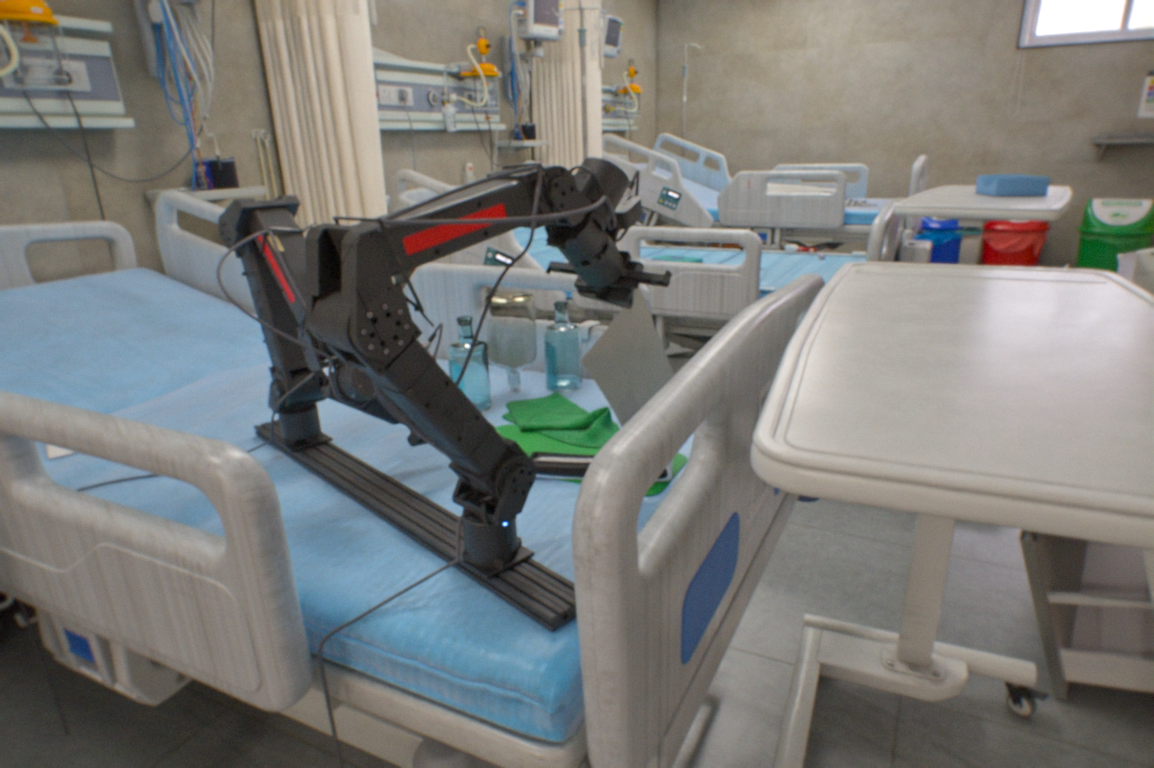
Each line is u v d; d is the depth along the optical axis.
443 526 0.913
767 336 0.902
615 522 0.534
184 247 2.071
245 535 0.676
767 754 1.307
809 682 1.341
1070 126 4.852
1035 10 4.823
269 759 1.324
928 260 2.757
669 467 1.044
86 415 0.776
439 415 0.705
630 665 0.596
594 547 0.536
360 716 1.090
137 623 0.826
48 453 1.202
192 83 2.449
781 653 1.561
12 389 1.411
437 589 0.817
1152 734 1.328
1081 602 1.366
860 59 5.274
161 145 2.383
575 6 4.023
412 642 0.749
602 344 0.944
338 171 2.679
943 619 1.656
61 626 0.974
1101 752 1.293
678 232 2.417
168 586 0.766
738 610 0.967
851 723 1.371
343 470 1.074
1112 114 4.733
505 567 0.809
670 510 0.708
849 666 1.375
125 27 2.235
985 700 1.418
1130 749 1.297
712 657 0.865
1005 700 1.416
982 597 1.731
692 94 5.888
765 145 5.762
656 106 6.050
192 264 2.080
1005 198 2.167
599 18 4.018
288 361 1.103
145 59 2.301
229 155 2.608
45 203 2.103
